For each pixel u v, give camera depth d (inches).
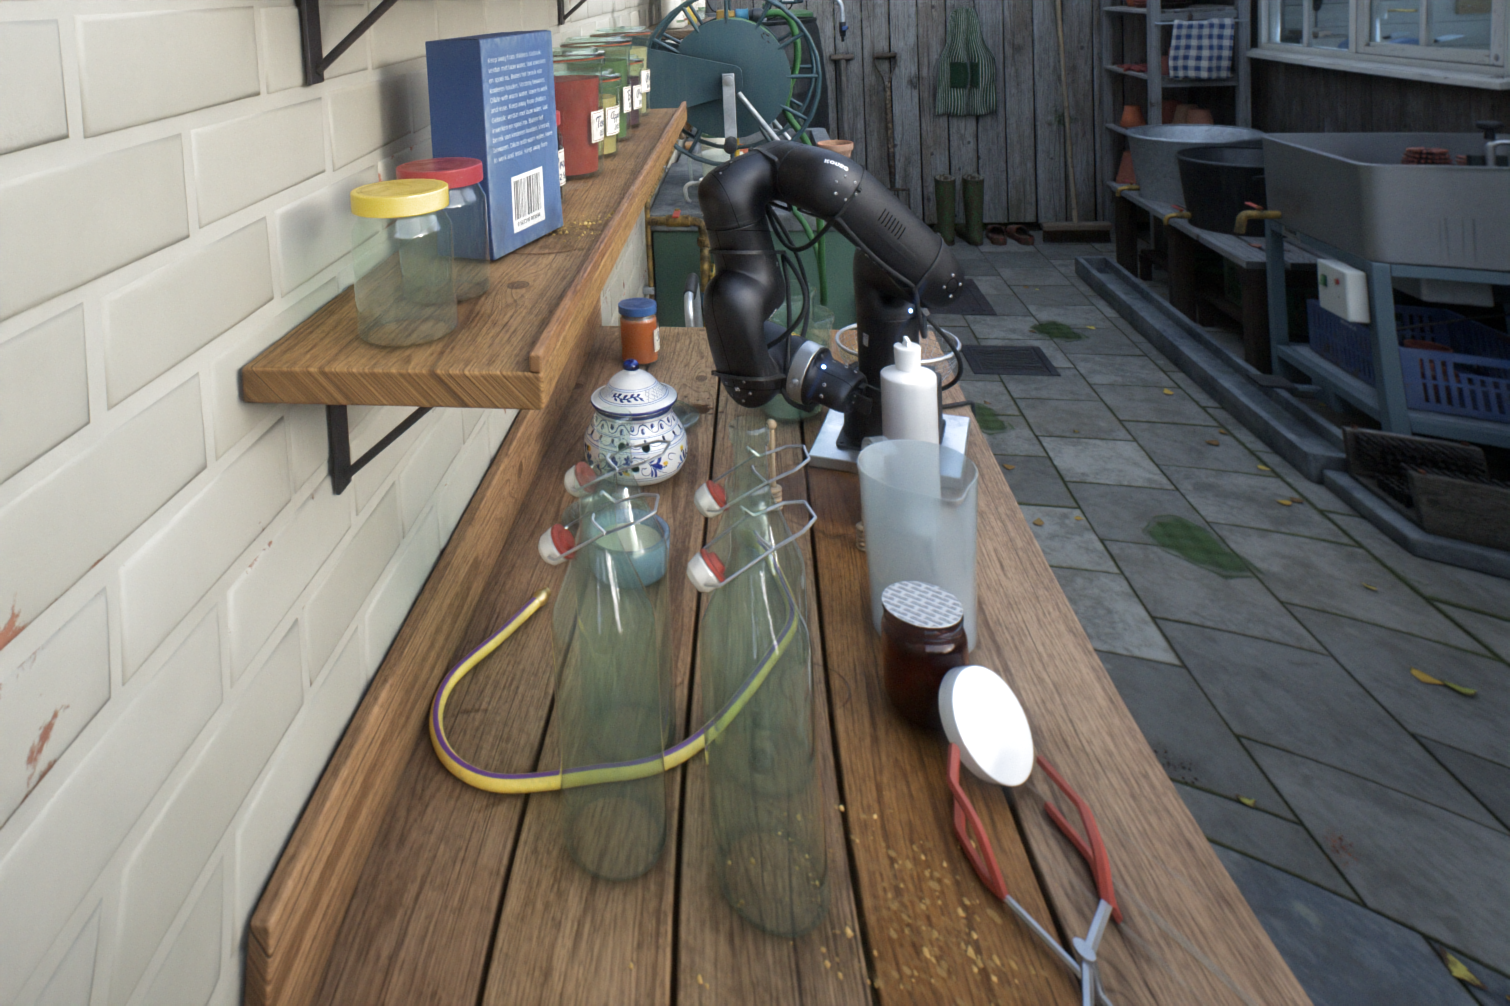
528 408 24.72
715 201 50.60
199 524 24.44
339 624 31.92
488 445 49.32
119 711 21.72
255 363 26.44
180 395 23.97
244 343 26.90
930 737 35.17
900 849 31.38
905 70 234.60
